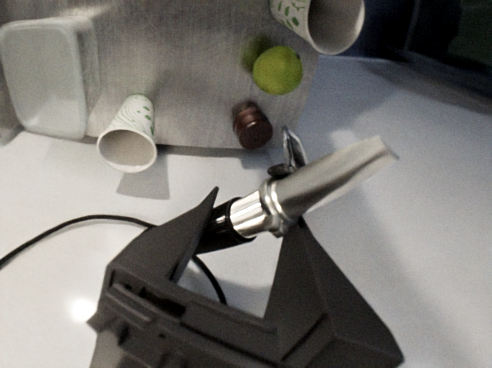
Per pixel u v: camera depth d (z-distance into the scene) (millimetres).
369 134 281
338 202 189
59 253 216
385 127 277
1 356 91
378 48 716
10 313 136
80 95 380
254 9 246
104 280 57
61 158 394
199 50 291
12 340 108
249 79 282
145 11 294
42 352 101
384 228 117
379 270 82
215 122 323
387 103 350
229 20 263
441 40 393
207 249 100
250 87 285
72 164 378
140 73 331
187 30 286
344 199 188
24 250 216
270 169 90
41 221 263
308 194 57
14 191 315
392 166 188
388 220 122
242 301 127
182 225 76
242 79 285
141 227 248
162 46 305
